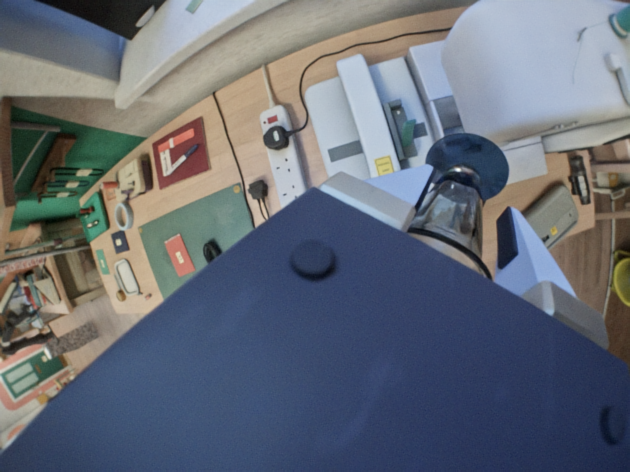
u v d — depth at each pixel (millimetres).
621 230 789
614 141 138
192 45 274
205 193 521
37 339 846
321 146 375
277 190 441
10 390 1903
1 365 1956
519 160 282
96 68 257
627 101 83
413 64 303
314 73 412
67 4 138
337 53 390
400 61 316
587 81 95
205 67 388
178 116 503
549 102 112
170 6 259
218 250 531
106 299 2064
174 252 578
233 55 383
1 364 1967
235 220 512
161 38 274
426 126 329
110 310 2089
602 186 519
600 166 289
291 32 365
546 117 118
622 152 221
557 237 325
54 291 715
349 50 387
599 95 94
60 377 3131
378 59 379
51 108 249
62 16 164
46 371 3101
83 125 357
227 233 524
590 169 303
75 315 2603
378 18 365
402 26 351
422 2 320
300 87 419
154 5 252
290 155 421
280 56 437
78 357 3213
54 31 160
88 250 1600
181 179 522
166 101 445
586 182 284
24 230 669
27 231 680
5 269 442
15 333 1569
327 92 354
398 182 66
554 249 959
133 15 243
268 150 429
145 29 279
